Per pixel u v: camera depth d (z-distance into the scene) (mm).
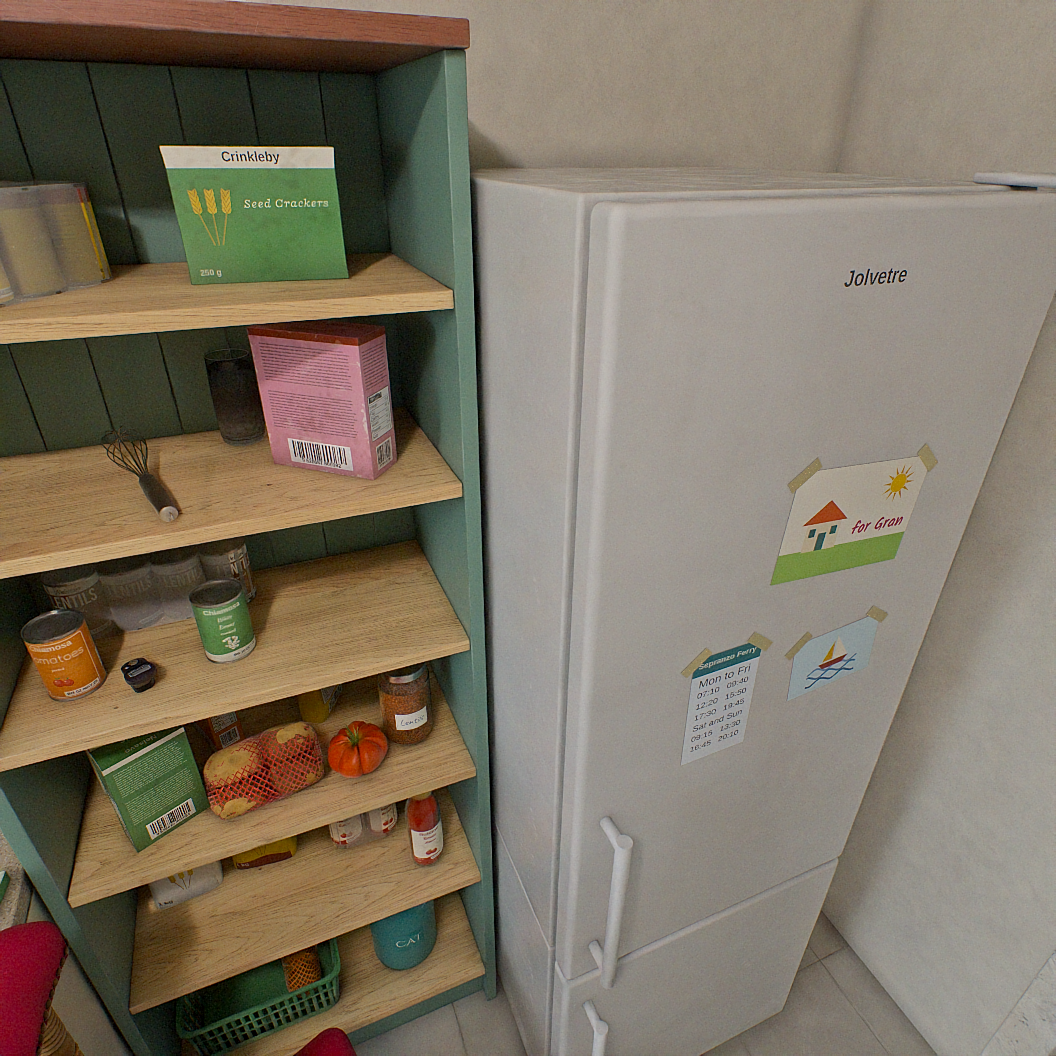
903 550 902
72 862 1068
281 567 1268
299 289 817
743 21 1156
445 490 945
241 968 1245
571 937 1041
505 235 745
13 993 743
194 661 1038
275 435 973
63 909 1017
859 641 964
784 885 1267
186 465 993
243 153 785
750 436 698
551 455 741
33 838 950
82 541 804
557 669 853
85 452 1031
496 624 1079
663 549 725
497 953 1624
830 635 927
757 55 1193
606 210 546
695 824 1025
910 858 1523
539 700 946
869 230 635
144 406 1058
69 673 944
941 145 1160
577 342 642
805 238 611
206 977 1223
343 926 1305
